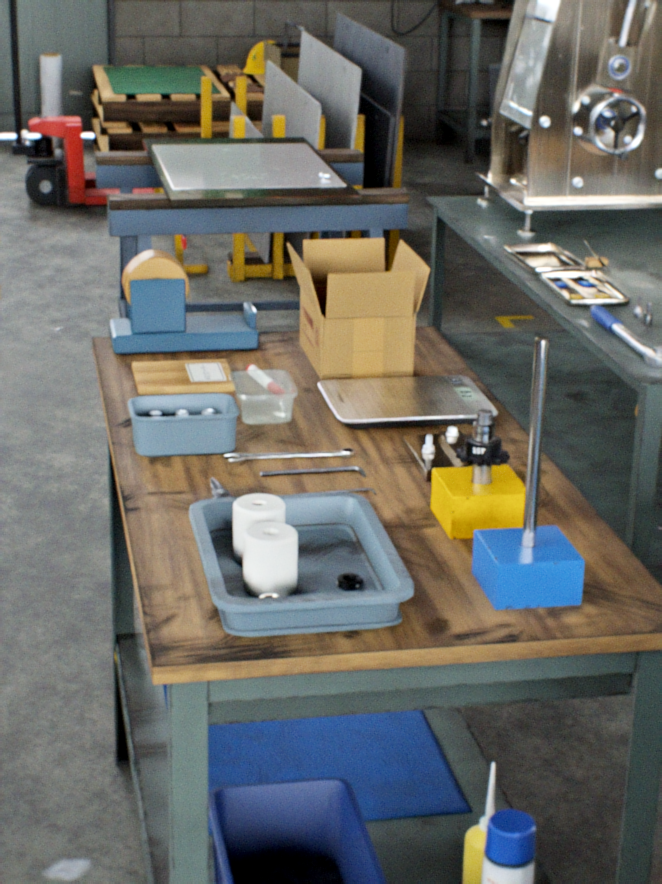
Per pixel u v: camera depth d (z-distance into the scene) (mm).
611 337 3708
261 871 2343
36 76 9389
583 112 4580
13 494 4407
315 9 9334
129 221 5015
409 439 2401
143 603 1911
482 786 2615
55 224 7424
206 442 2360
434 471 2172
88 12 9320
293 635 1843
